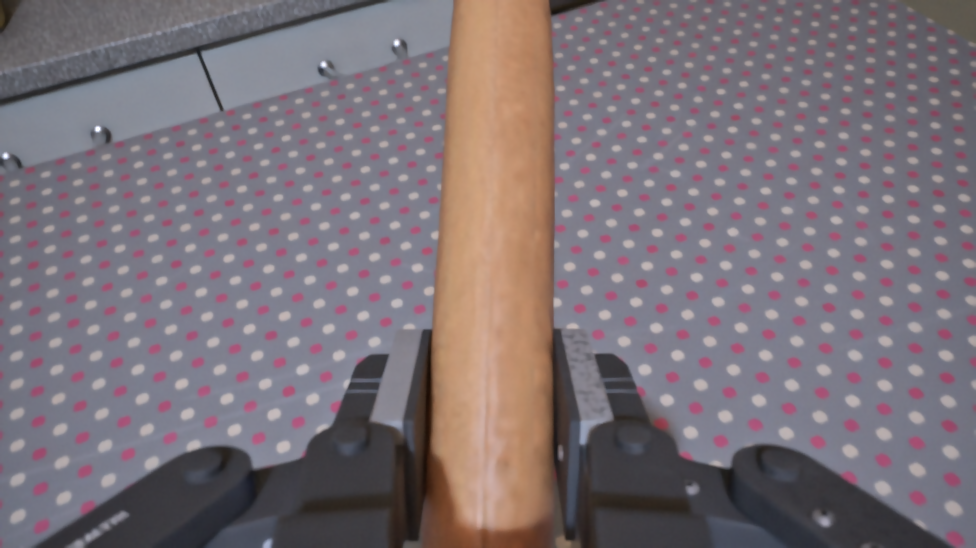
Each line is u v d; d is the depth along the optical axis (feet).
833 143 1.934
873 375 1.452
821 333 1.526
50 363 1.574
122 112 2.609
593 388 0.378
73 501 1.357
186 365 1.552
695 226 1.754
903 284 1.603
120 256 1.782
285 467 0.334
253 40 2.641
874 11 2.363
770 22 2.351
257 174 1.966
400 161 1.974
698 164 1.905
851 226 1.728
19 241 1.835
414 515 0.367
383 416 0.352
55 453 1.426
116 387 1.523
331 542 0.239
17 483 1.387
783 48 2.247
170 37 2.457
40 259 1.789
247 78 2.731
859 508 0.281
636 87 2.149
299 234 1.803
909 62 2.163
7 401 1.514
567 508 0.365
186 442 1.428
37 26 2.489
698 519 0.251
